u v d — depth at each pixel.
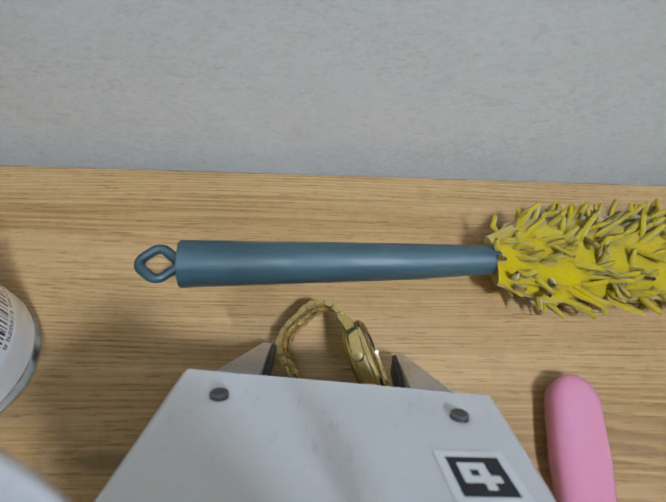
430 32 0.245
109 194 0.295
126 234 0.281
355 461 0.121
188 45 0.249
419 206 0.307
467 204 0.311
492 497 0.112
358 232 0.293
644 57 0.261
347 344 0.218
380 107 0.290
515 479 0.119
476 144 0.321
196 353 0.248
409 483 0.114
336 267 0.241
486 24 0.241
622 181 0.360
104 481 0.215
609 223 0.262
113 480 0.106
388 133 0.310
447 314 0.269
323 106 0.288
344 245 0.246
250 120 0.298
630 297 0.243
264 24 0.239
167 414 0.133
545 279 0.248
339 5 0.231
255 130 0.305
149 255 0.238
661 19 0.241
